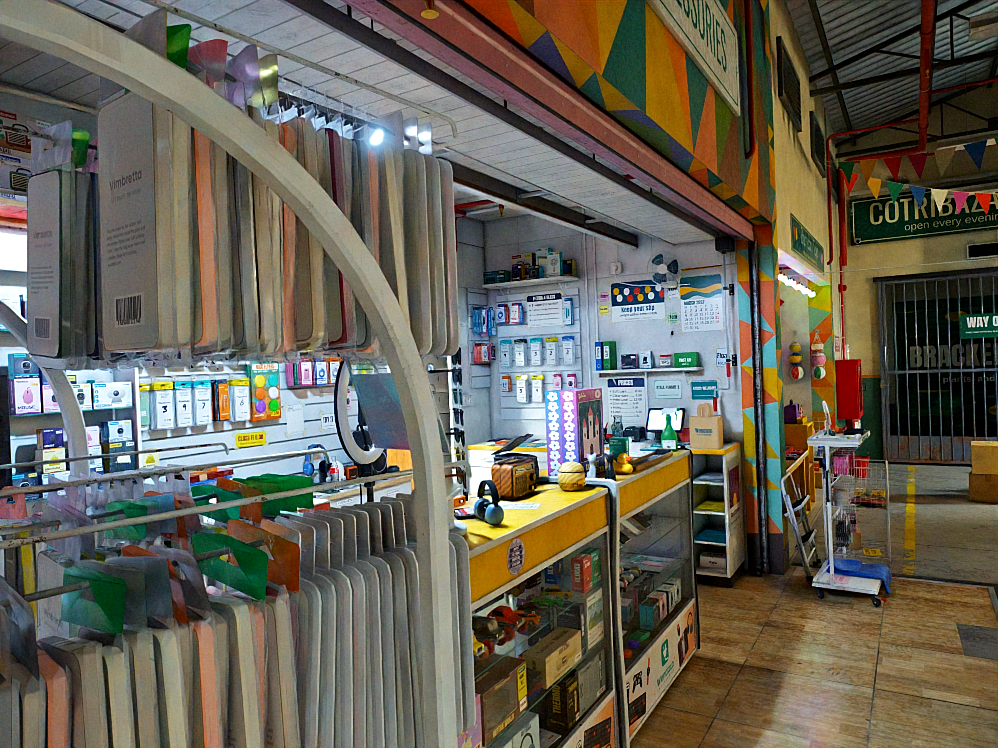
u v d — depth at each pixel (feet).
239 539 1.803
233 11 5.188
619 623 8.702
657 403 17.099
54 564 2.052
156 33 1.444
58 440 9.252
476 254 19.182
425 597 1.728
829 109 26.840
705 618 13.299
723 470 14.846
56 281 2.020
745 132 13.369
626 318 17.430
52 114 9.728
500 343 19.109
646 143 9.604
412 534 2.074
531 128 8.285
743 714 9.695
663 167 10.156
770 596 14.354
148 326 1.454
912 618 12.876
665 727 9.439
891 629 12.413
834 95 25.643
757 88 14.589
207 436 11.693
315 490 1.861
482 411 19.246
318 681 1.712
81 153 2.042
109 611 1.354
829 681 10.557
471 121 7.735
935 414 36.990
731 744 8.961
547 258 18.153
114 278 1.548
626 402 17.501
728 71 11.853
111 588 1.362
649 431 16.399
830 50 21.951
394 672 1.865
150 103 1.429
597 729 8.140
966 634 12.062
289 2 5.073
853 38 21.575
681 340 16.742
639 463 10.325
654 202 12.200
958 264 28.832
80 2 7.371
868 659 11.251
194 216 1.492
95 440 9.652
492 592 6.210
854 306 30.864
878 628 12.481
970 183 28.422
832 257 25.448
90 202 2.066
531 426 18.942
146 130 1.442
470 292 18.853
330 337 1.781
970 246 28.462
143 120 1.449
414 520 2.067
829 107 26.767
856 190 30.678
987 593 14.007
